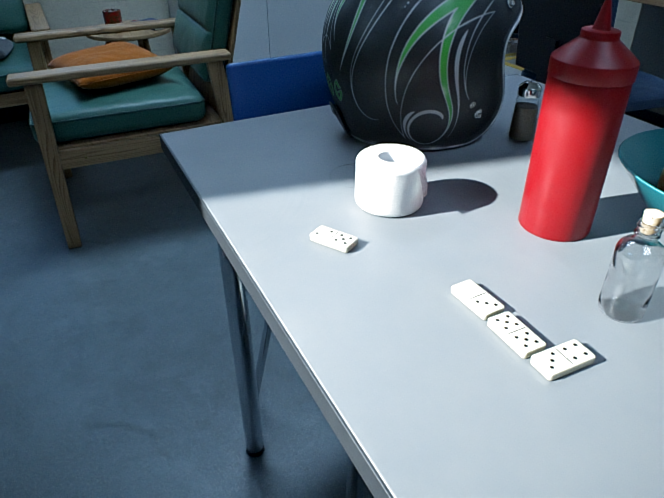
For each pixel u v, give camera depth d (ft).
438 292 1.693
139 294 5.566
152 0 9.818
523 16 6.485
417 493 1.131
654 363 1.434
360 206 2.111
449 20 2.196
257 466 3.907
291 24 9.977
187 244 6.341
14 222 6.778
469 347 1.491
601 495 1.122
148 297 5.525
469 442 1.235
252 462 3.935
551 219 1.891
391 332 1.543
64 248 6.281
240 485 3.782
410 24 2.198
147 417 4.271
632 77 1.630
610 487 1.136
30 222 6.776
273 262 1.831
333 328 1.558
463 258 1.846
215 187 2.288
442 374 1.409
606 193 2.233
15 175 7.898
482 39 2.269
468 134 2.582
